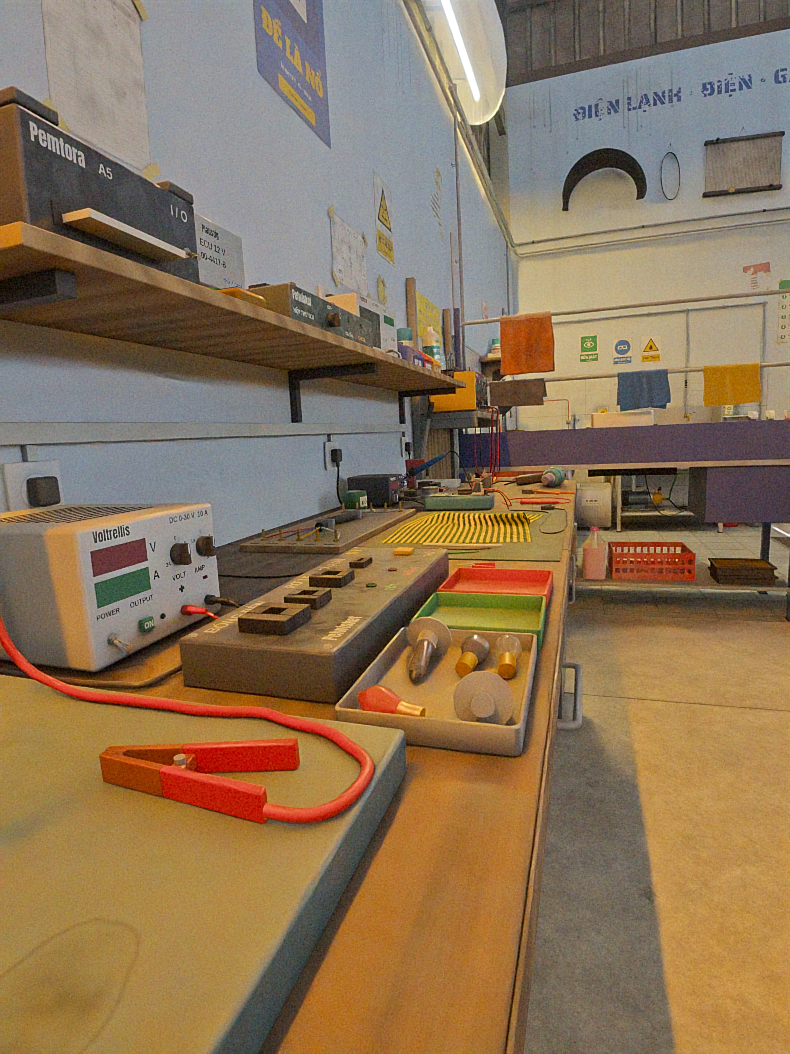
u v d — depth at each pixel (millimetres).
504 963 217
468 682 390
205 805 275
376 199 2069
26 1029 168
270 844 250
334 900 245
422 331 2629
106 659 523
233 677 471
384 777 308
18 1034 167
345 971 217
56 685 409
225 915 212
